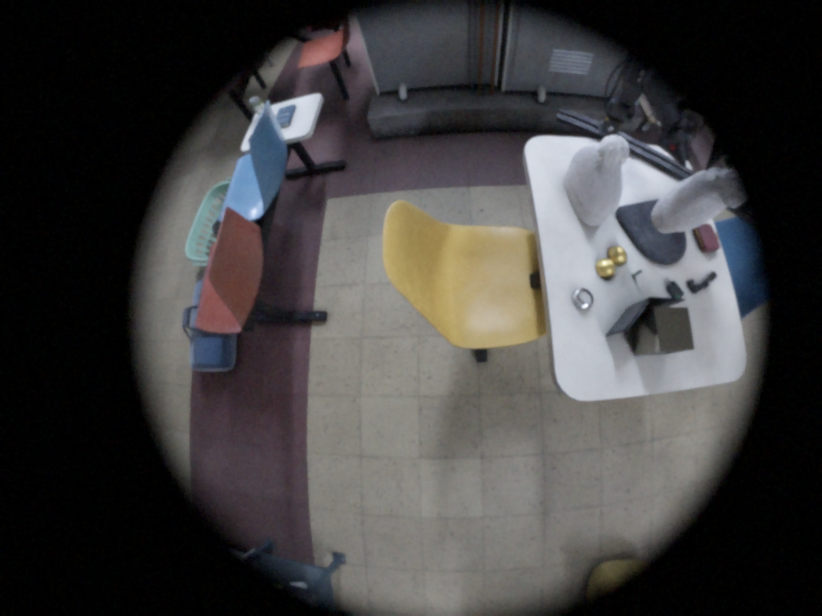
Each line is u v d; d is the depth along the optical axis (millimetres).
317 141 1777
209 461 1291
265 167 945
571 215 705
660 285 646
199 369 1238
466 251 1014
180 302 1546
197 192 1777
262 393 1374
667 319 527
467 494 1211
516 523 1163
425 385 1344
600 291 652
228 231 738
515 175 1600
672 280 647
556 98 1523
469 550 1142
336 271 1514
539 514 1166
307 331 1442
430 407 1318
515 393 1311
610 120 687
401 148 1701
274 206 1269
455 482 1228
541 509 1172
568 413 1272
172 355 1460
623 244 678
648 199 708
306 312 1423
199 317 999
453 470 1242
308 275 1520
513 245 995
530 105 1511
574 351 622
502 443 1259
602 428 1243
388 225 650
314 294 1490
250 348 1438
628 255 670
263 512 1217
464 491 1215
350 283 1492
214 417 1353
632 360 608
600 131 743
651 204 677
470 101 1539
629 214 672
